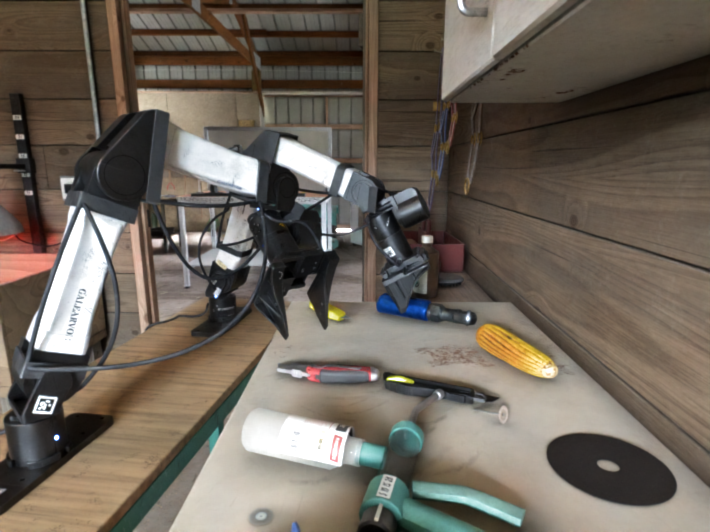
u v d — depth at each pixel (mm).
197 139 663
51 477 575
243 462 520
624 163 648
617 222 666
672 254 547
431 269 1292
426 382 686
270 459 525
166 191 8668
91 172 571
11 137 1989
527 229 1036
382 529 384
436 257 1293
